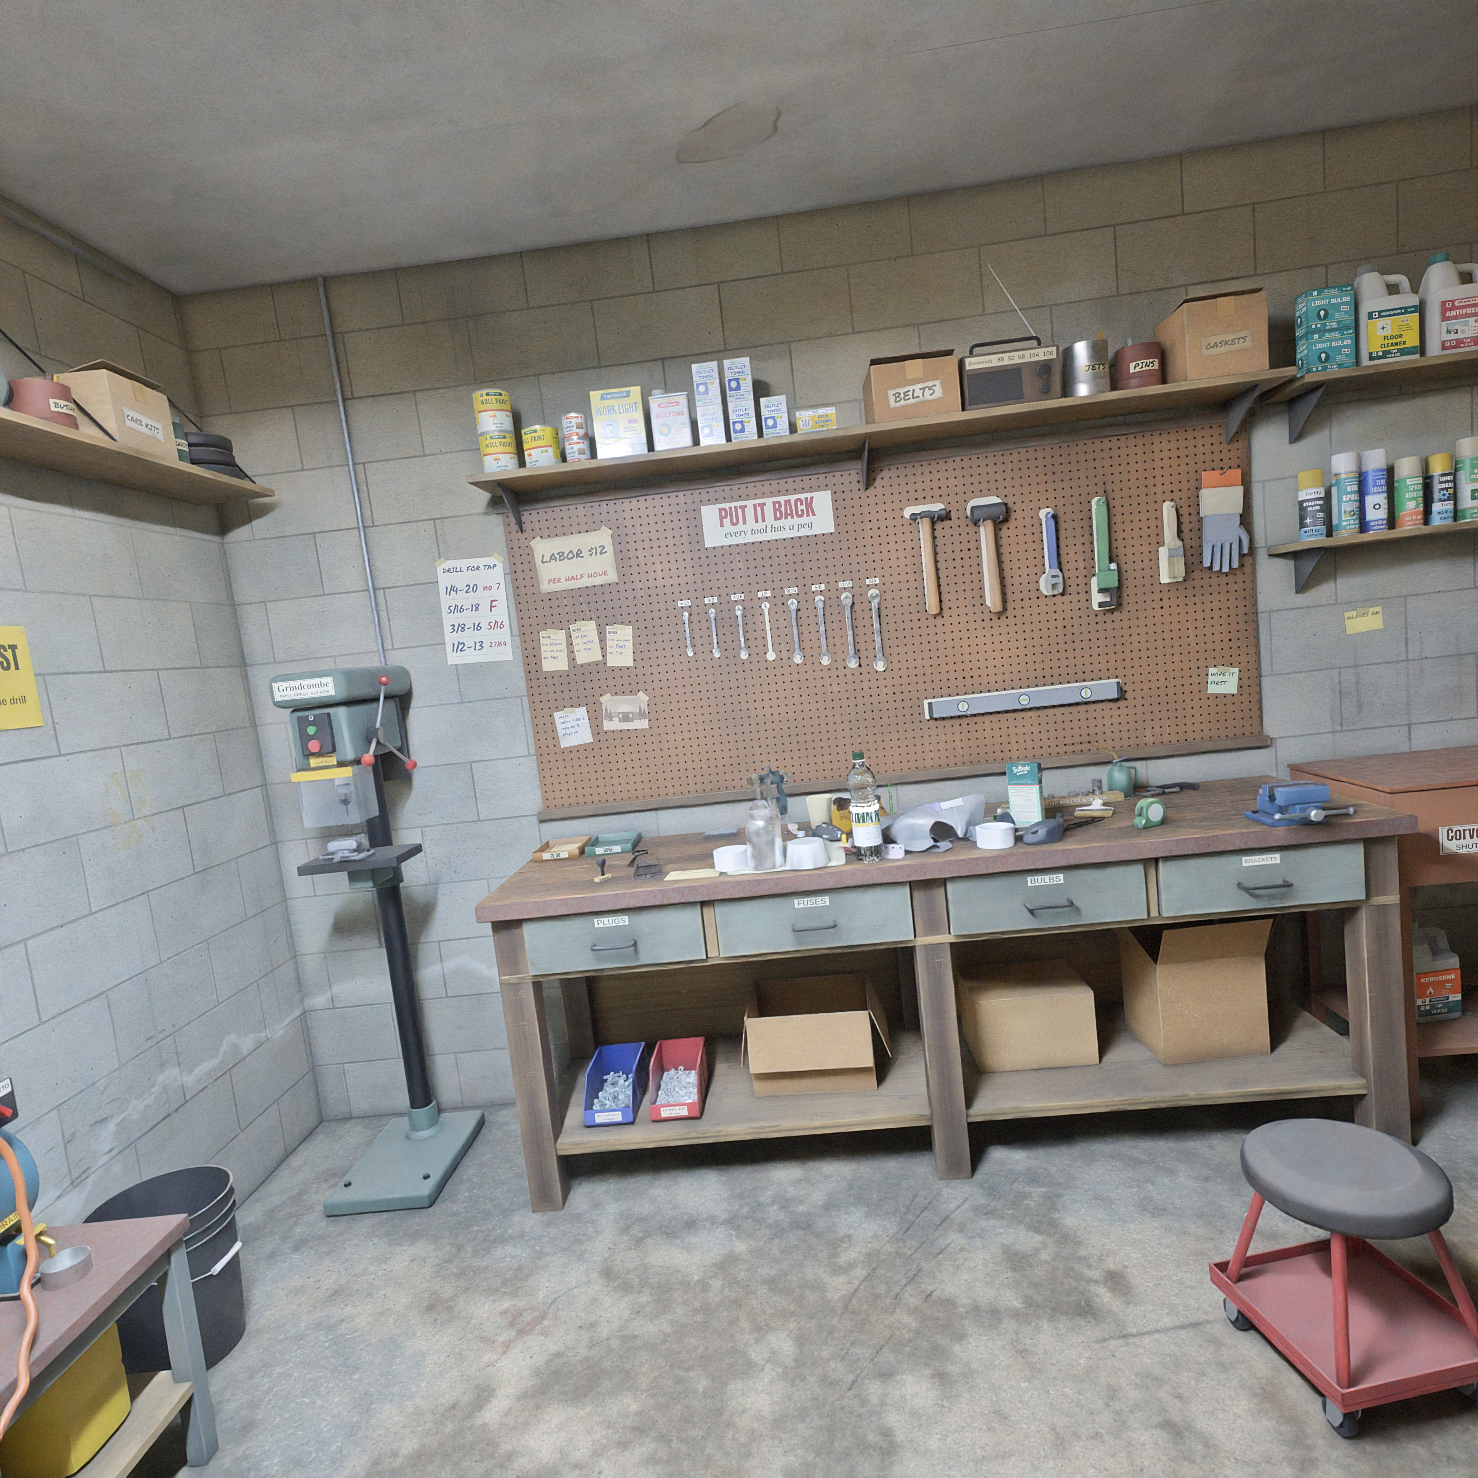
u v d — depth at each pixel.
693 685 3.065
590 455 2.816
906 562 2.986
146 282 2.868
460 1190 2.771
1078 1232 2.276
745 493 2.985
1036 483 2.939
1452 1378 1.647
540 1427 1.882
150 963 2.560
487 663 3.106
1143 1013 2.762
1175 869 2.389
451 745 3.144
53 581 2.370
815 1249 2.318
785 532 2.993
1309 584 2.951
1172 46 2.283
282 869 3.224
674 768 3.101
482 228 2.773
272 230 2.660
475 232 2.793
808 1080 2.716
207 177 2.368
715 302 2.937
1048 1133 2.715
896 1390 1.870
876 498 2.967
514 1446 1.845
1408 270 2.834
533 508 3.013
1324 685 2.985
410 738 3.148
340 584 3.099
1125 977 2.869
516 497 2.997
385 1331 2.212
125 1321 2.082
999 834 2.433
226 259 2.803
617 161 2.489
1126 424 2.896
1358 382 2.754
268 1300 2.380
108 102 2.052
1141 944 2.885
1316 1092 2.482
